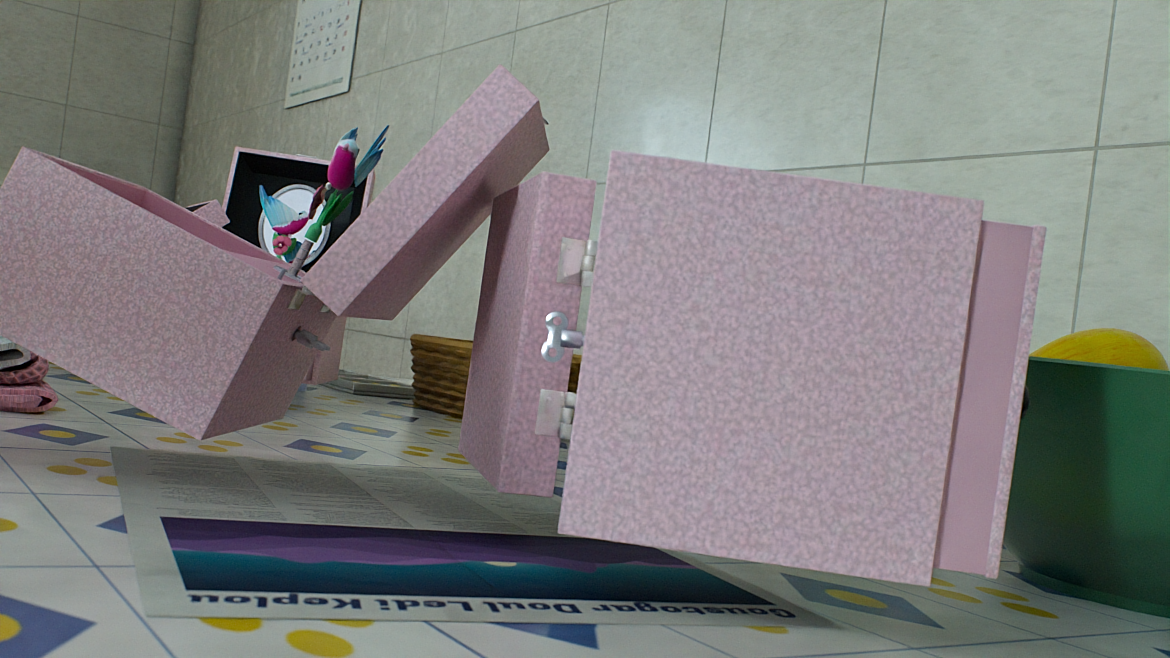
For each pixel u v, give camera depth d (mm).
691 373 351
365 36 1812
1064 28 780
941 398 350
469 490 556
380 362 1633
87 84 2552
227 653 257
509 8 1432
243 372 456
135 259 446
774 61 1017
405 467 613
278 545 375
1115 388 413
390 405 1018
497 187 522
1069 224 761
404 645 281
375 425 820
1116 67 746
